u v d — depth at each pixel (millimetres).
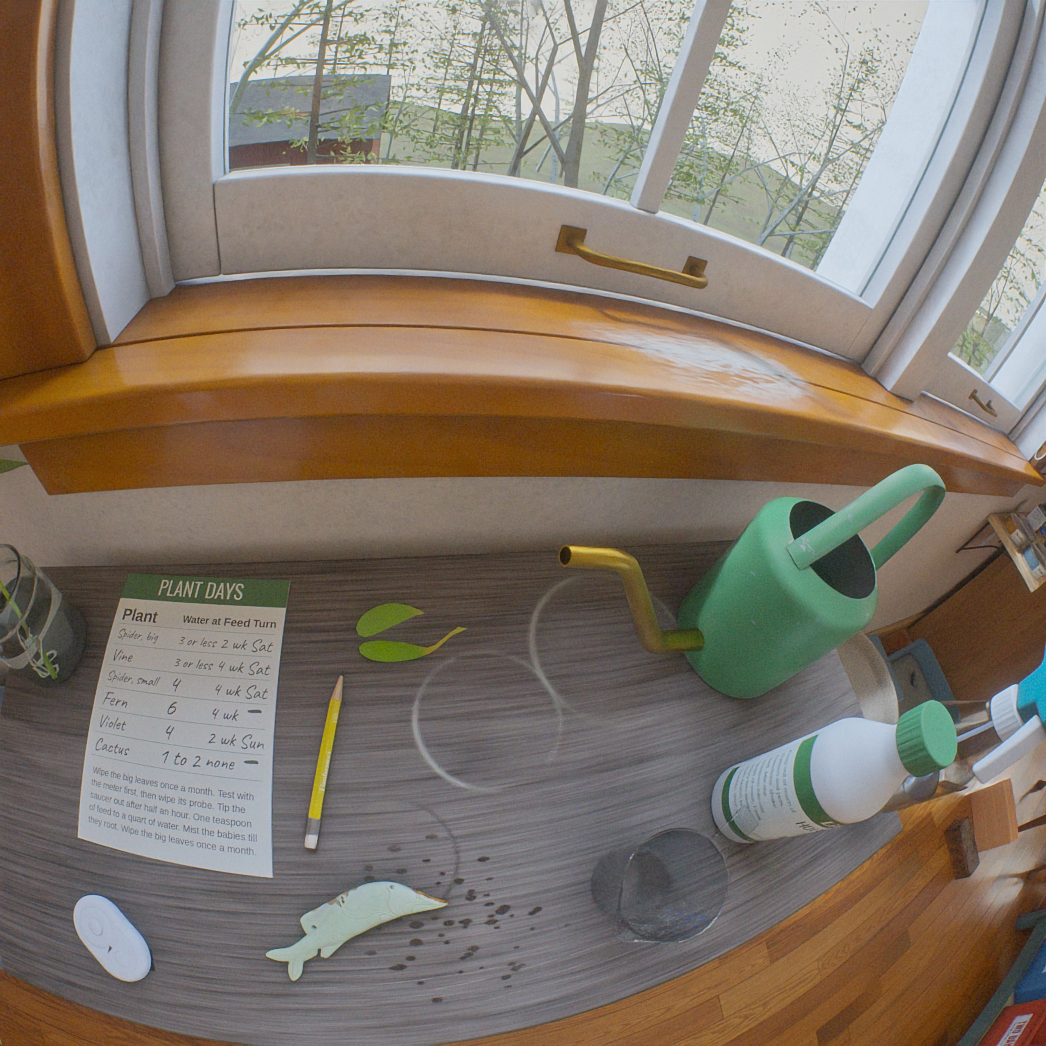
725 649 292
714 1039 554
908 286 308
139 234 168
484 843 225
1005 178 161
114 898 137
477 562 349
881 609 1073
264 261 227
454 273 287
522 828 235
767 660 270
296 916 173
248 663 258
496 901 204
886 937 704
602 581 362
